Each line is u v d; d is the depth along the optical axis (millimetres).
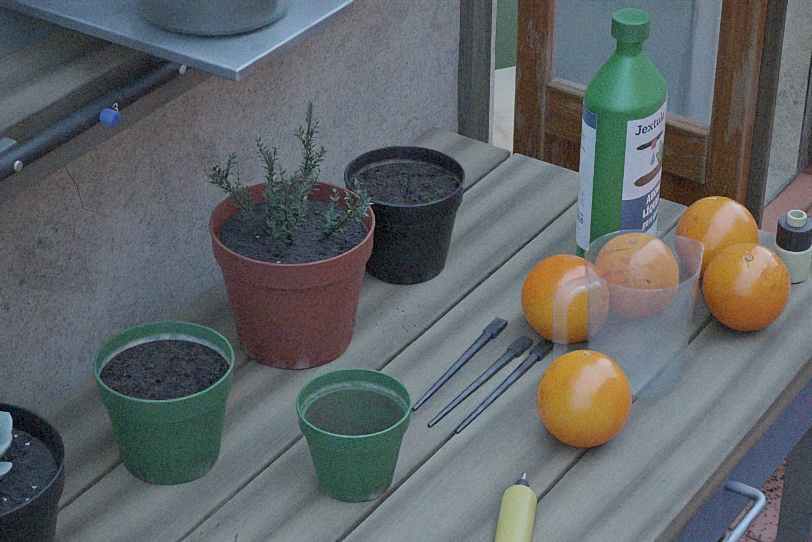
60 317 1628
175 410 1478
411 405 1494
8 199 1512
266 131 1810
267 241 1642
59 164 1551
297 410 1489
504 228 1864
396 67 1971
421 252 1755
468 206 1898
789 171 3158
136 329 1555
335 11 1402
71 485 1535
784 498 1940
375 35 1919
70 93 1411
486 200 1908
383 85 1960
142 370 1532
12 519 1327
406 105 2010
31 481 1373
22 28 1465
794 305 1751
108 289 1675
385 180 1786
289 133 1843
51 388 1648
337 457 1481
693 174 2025
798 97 3086
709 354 1687
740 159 1982
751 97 1948
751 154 2000
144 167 1667
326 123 1893
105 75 1439
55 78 1425
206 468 1543
